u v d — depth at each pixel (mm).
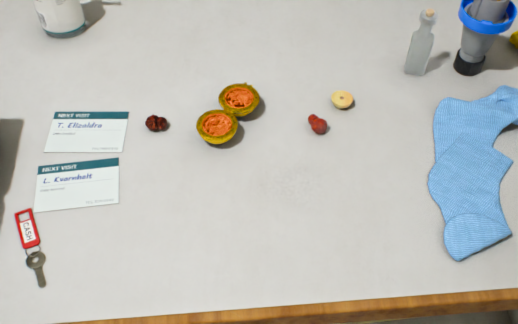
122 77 898
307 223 737
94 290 685
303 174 783
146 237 727
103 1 1012
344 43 940
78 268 702
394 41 941
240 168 790
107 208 754
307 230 731
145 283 689
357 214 744
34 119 848
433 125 830
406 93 871
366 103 860
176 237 727
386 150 806
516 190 763
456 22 968
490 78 888
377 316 685
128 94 876
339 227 733
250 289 683
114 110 857
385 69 902
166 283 689
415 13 983
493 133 817
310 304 673
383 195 761
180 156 804
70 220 743
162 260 708
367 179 777
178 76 898
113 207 755
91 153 809
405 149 807
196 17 983
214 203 757
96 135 827
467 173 775
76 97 874
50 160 802
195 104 862
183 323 662
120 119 845
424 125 833
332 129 830
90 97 874
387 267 698
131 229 734
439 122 831
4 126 841
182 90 880
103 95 876
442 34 950
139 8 999
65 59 924
